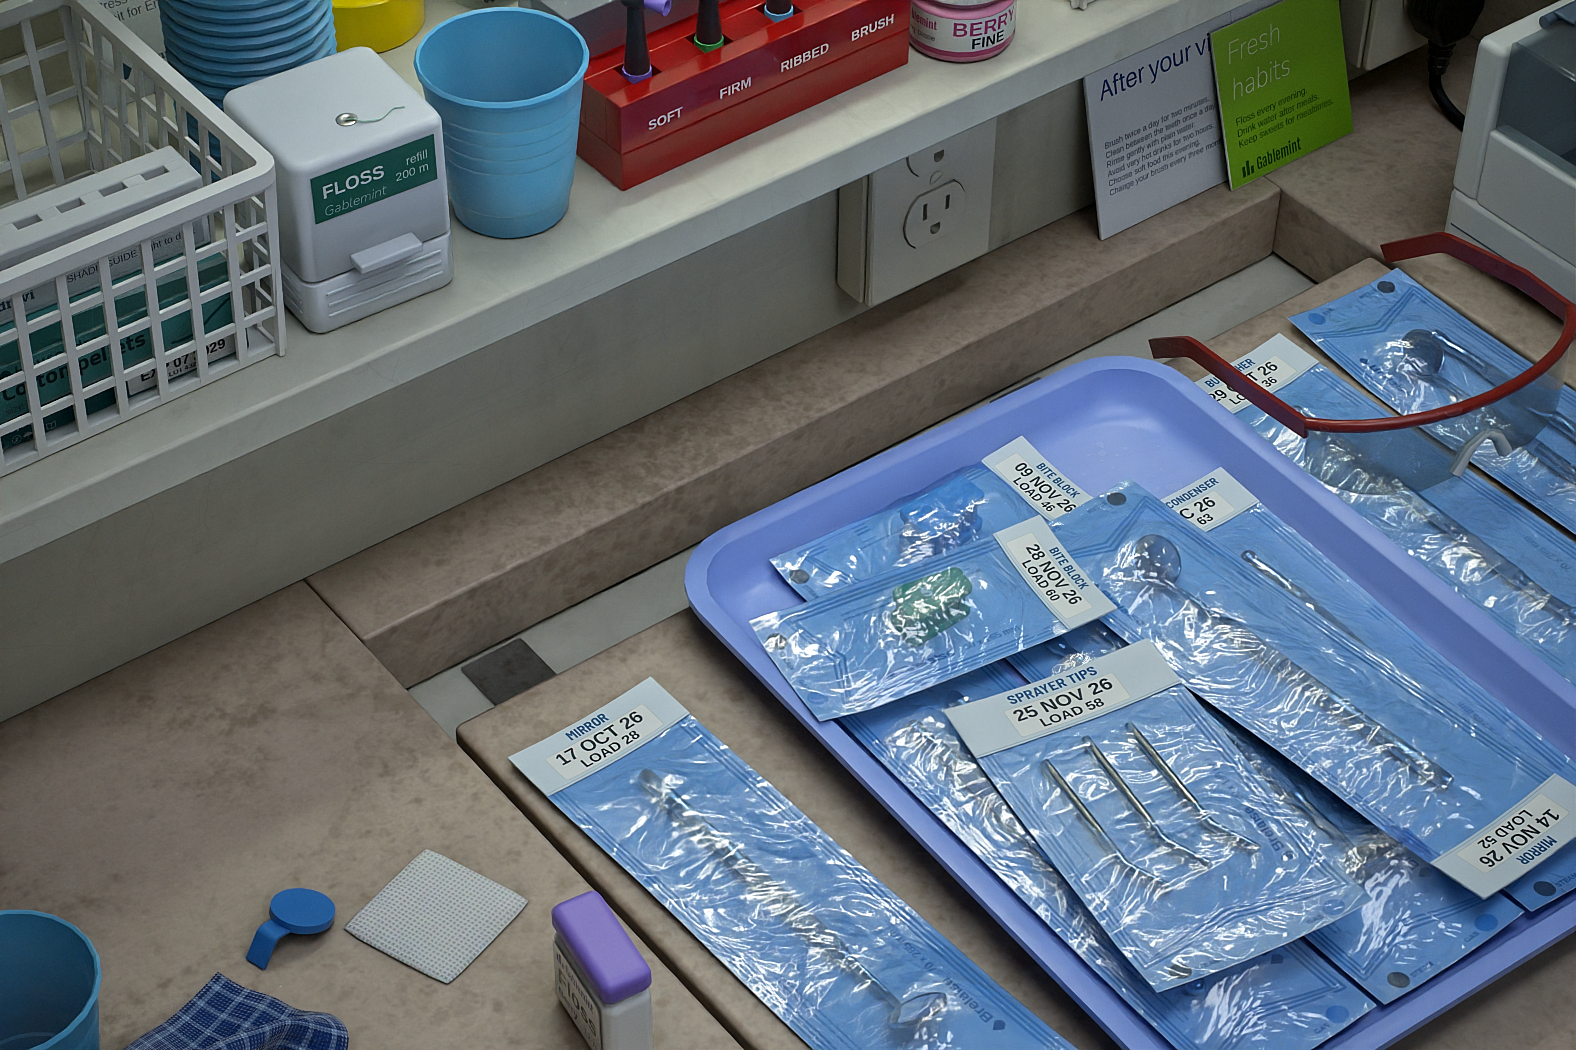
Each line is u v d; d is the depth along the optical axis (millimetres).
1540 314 1425
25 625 1206
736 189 1219
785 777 1209
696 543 1369
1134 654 1234
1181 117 1466
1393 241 1446
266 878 1169
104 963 1138
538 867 1174
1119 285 1456
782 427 1363
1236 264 1507
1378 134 1529
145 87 1261
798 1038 1115
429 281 1164
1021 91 1291
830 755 1217
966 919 1156
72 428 1106
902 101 1264
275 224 1101
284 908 1145
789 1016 1119
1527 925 1151
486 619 1305
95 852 1178
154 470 1106
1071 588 1255
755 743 1222
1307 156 1515
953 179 1377
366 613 1275
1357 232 1470
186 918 1154
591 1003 1084
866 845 1183
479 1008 1124
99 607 1226
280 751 1217
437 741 1222
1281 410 1311
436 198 1143
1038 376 1456
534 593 1315
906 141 1263
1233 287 1507
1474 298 1433
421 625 1281
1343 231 1473
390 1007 1124
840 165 1245
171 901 1160
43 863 1174
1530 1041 1116
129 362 1107
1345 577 1283
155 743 1220
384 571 1293
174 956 1141
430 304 1165
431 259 1159
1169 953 1113
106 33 1150
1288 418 1309
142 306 1098
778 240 1357
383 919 1150
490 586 1294
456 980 1133
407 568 1295
